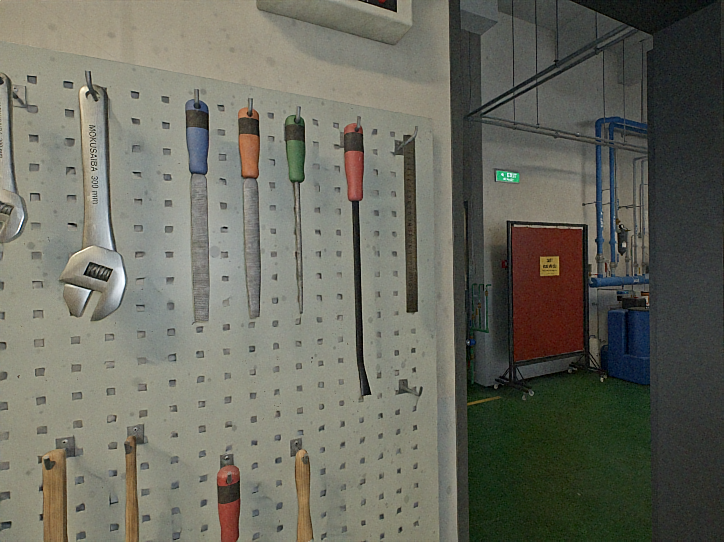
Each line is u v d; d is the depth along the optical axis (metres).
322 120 0.632
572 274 4.166
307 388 0.621
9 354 0.460
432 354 0.728
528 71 4.271
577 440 2.761
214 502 0.560
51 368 0.477
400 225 0.697
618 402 3.485
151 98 0.524
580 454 2.560
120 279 0.461
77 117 0.488
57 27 0.505
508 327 3.764
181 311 0.541
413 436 0.710
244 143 0.526
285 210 0.605
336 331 0.643
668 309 1.423
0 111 0.422
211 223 0.558
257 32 0.617
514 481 2.260
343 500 0.649
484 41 3.991
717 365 1.291
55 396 0.479
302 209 0.617
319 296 0.663
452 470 0.789
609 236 4.906
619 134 4.994
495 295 4.063
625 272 5.055
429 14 0.762
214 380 0.560
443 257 0.778
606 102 4.875
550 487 2.193
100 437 0.500
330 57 0.671
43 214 0.474
